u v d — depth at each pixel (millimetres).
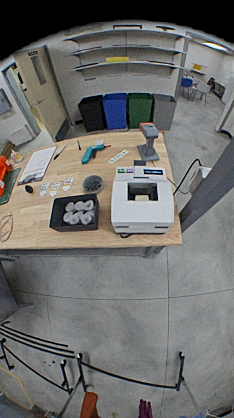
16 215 597
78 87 1126
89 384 1136
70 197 529
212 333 1272
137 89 1306
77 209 545
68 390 992
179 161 1721
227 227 1523
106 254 1241
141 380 1163
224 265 1431
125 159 652
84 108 1361
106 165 644
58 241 566
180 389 1107
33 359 1175
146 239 566
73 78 906
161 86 1206
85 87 1160
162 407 1028
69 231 563
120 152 664
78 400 1049
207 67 1673
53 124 1378
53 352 1210
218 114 2225
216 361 1180
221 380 1090
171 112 1483
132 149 669
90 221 528
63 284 1398
